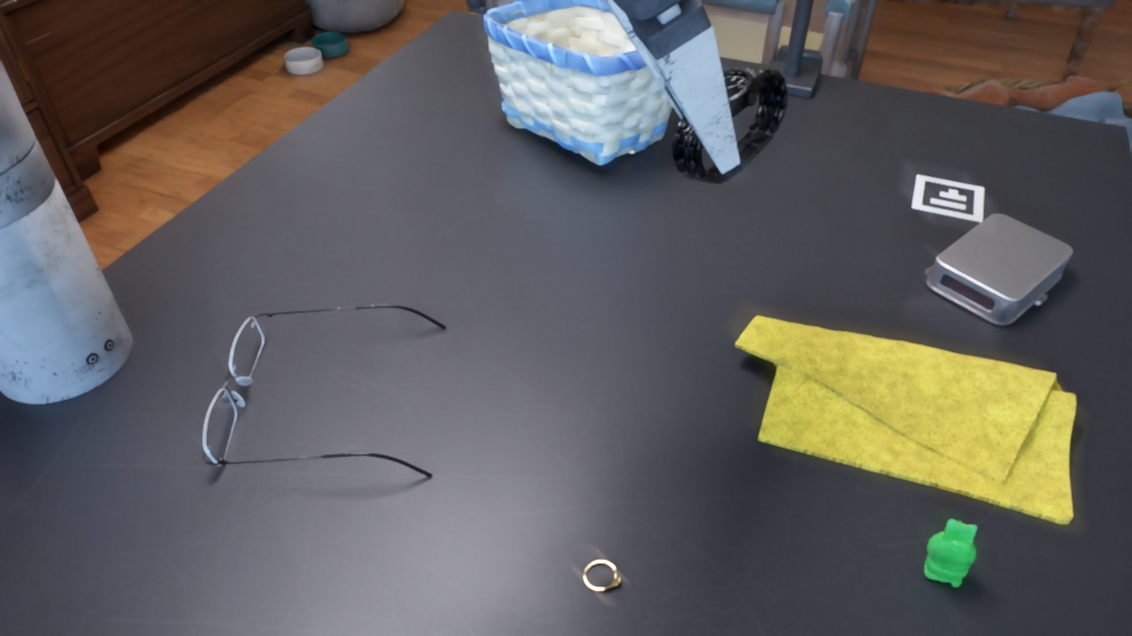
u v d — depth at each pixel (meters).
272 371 0.600
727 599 0.467
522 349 0.618
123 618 0.457
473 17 1.086
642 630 0.453
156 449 0.546
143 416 0.567
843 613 0.460
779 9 1.303
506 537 0.496
